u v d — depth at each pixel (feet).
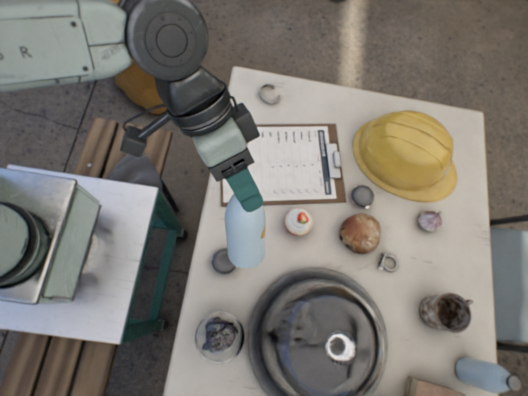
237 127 1.219
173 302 4.974
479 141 3.383
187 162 5.626
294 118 3.267
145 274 5.052
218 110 1.189
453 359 2.754
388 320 2.797
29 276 2.249
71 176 3.266
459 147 3.342
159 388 4.637
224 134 1.204
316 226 2.974
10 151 5.406
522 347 3.604
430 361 2.733
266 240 2.897
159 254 5.154
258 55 6.374
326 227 2.979
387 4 7.036
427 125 2.818
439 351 2.762
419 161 2.796
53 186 2.437
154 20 0.947
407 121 2.845
